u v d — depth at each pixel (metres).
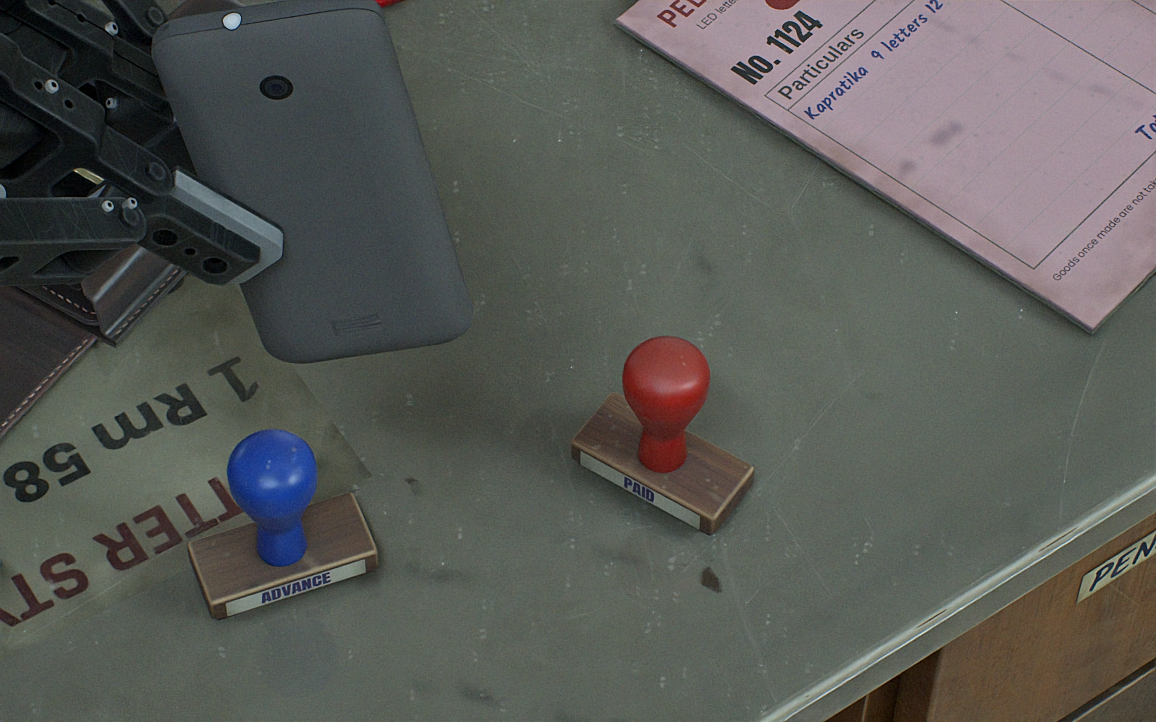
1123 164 1.084
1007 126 1.094
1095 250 1.060
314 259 0.793
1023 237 1.063
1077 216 1.069
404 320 0.812
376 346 0.820
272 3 0.742
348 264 0.795
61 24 0.747
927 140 1.090
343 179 0.772
